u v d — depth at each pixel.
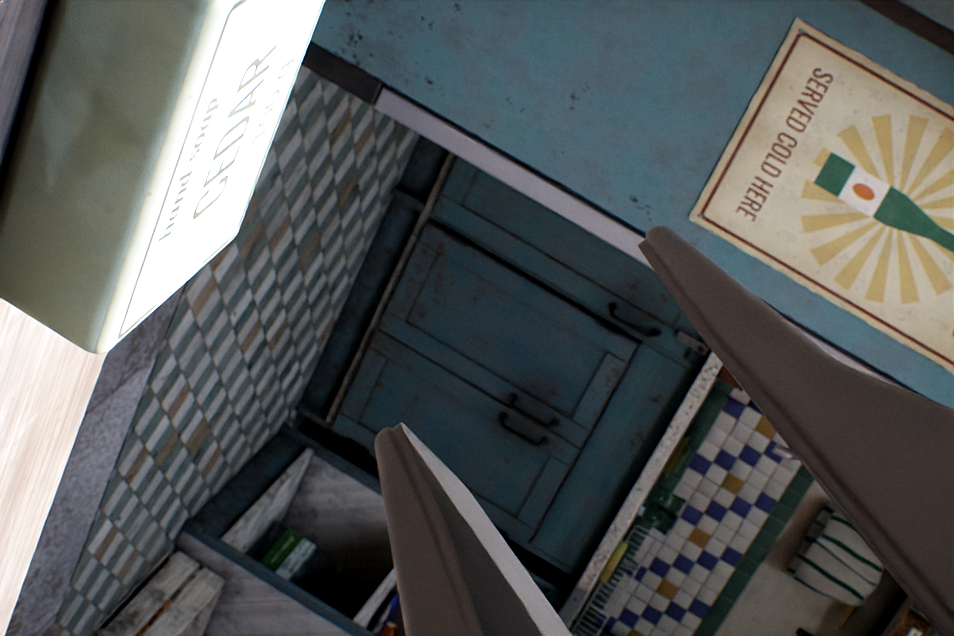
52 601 3.911
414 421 4.991
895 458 0.147
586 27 3.000
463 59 3.091
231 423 4.538
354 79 3.170
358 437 5.061
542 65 3.049
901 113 2.879
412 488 0.174
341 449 5.790
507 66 3.070
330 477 5.083
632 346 4.691
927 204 2.918
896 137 2.896
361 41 3.139
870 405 0.151
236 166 0.362
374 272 4.913
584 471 4.890
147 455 3.987
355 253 4.778
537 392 4.835
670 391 4.723
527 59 3.054
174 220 0.345
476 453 4.964
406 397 4.971
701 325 0.168
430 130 3.158
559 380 4.801
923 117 2.869
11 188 0.340
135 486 4.032
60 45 0.322
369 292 4.941
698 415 5.337
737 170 3.003
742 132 2.976
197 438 4.309
